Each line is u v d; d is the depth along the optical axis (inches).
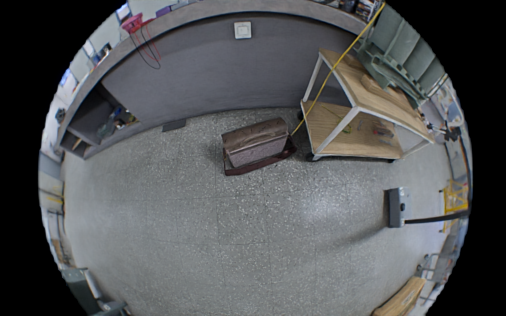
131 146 36.45
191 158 34.71
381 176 33.33
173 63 18.27
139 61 13.41
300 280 26.80
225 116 37.95
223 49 18.32
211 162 34.36
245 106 37.41
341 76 12.88
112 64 8.15
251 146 26.04
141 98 23.92
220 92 30.59
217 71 23.81
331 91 30.49
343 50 16.23
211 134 36.44
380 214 30.26
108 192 31.98
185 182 33.08
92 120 24.97
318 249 28.81
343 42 14.06
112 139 34.21
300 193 32.36
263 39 16.77
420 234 25.87
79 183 32.63
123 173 33.85
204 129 36.92
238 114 38.07
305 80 27.71
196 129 37.00
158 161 34.66
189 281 26.42
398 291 19.31
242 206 31.68
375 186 32.53
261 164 33.75
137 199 31.72
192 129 37.04
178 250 28.63
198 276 26.99
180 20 7.99
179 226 30.26
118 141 37.30
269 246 29.33
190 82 25.11
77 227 24.99
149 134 37.31
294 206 31.61
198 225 30.46
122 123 33.20
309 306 24.22
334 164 34.21
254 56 20.99
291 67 23.96
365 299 22.35
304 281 26.66
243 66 23.47
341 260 27.63
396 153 27.30
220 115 38.09
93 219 28.45
